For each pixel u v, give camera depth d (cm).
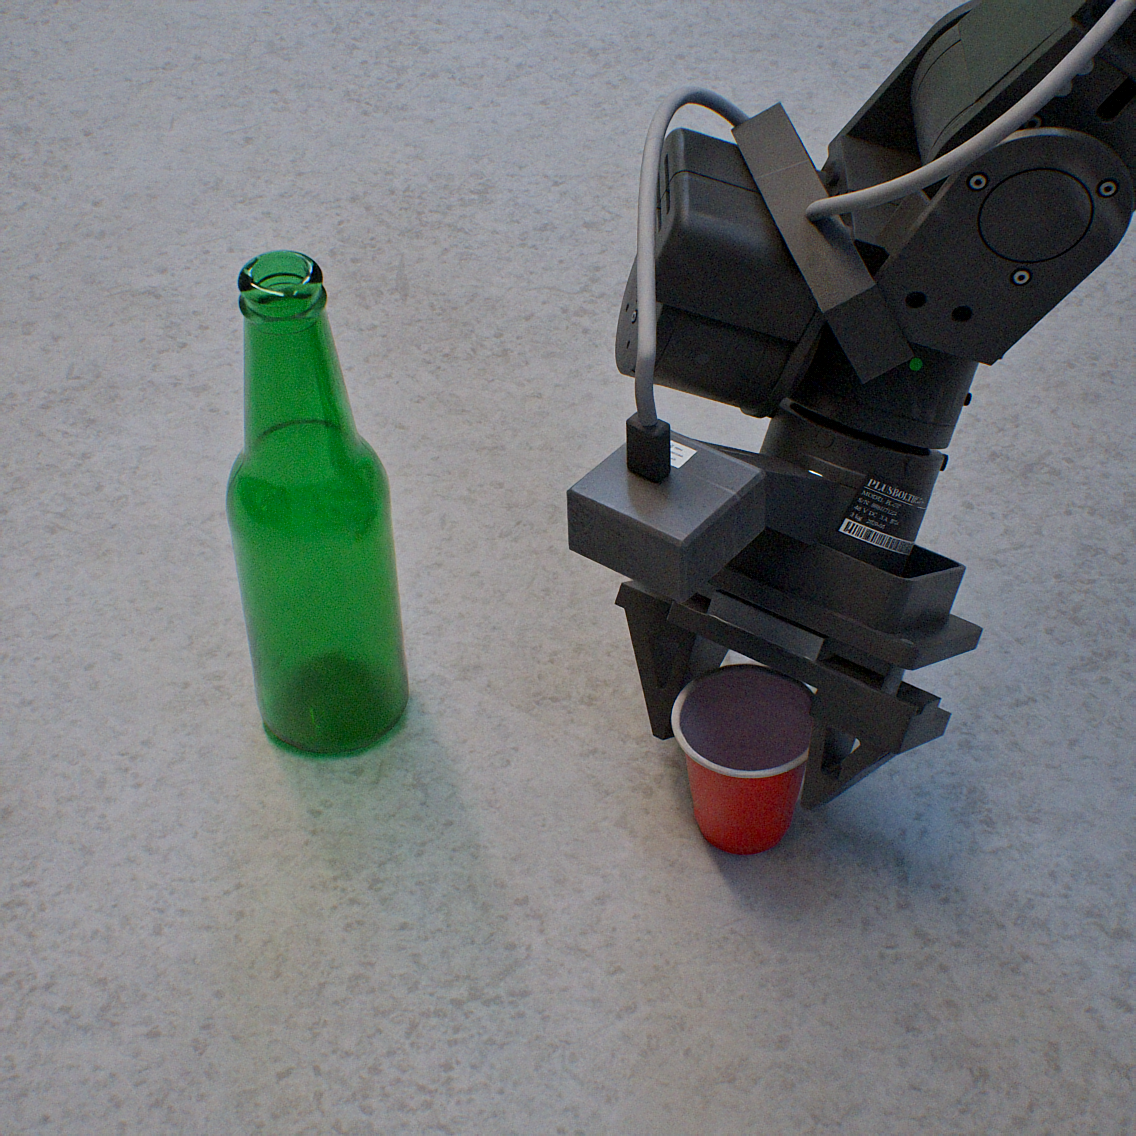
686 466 67.8
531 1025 76.2
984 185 66.6
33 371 101.2
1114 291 103.8
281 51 119.6
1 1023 76.6
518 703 86.5
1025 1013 76.1
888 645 73.2
